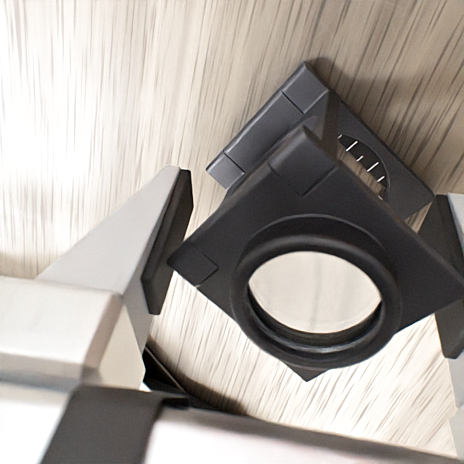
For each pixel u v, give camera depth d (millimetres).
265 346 64
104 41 91
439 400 118
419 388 117
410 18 77
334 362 62
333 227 55
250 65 87
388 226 56
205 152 98
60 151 107
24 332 51
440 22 76
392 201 90
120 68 93
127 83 94
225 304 69
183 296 121
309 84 82
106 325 52
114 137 101
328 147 56
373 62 81
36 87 100
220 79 89
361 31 79
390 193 89
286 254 55
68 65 95
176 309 124
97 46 92
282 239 55
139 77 93
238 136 90
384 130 87
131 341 60
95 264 61
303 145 54
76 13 90
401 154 88
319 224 56
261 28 83
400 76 82
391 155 85
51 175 111
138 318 65
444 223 72
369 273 54
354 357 61
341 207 57
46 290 55
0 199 118
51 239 121
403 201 89
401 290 61
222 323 122
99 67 94
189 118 95
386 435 129
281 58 85
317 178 55
